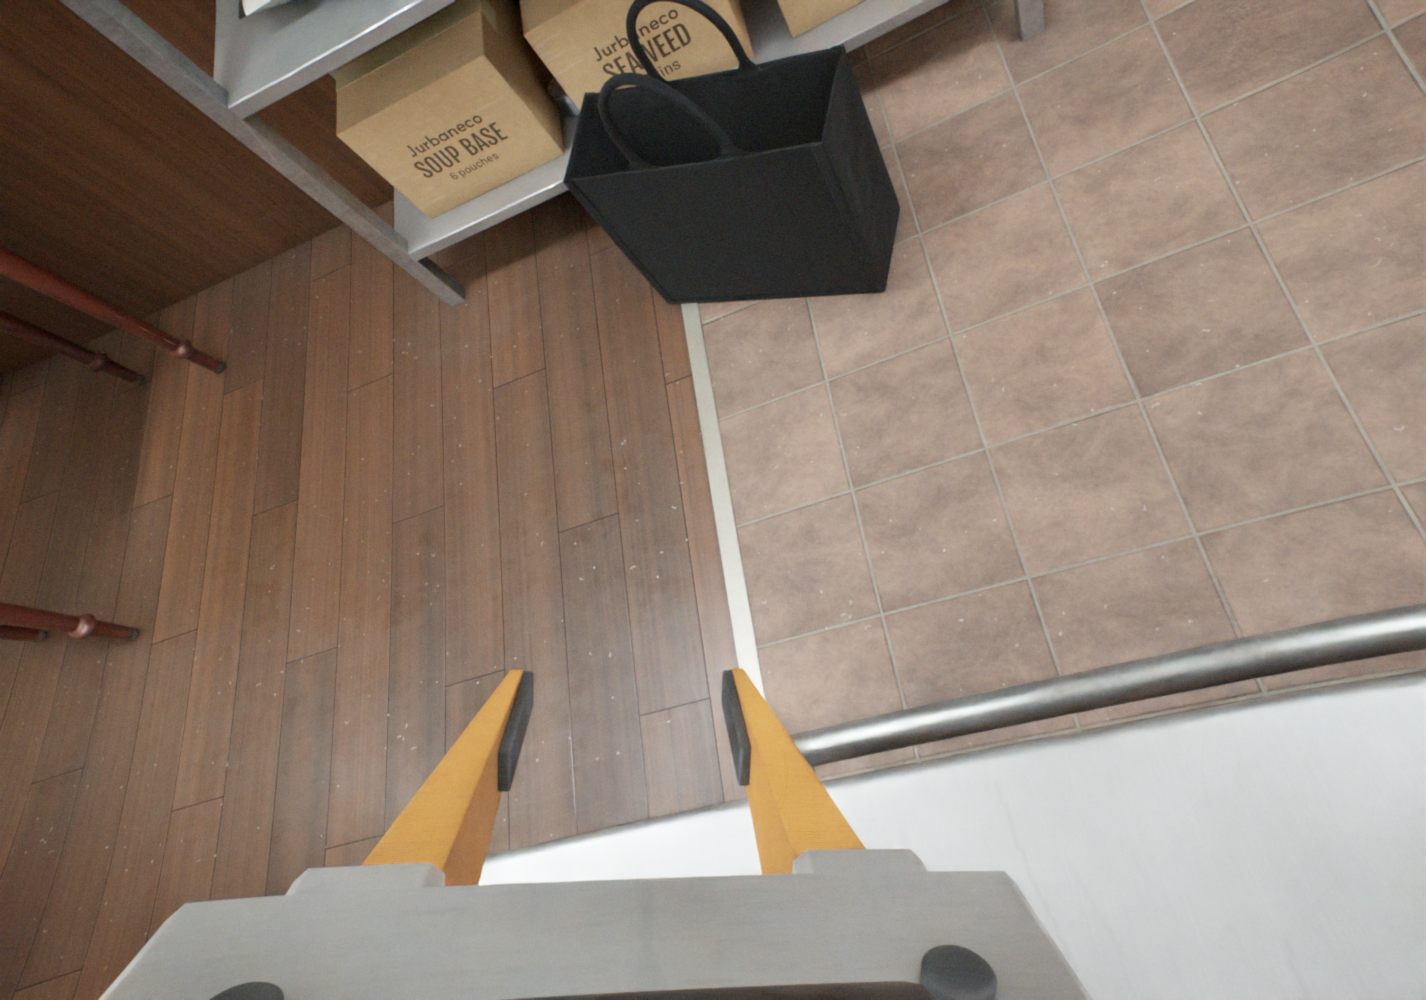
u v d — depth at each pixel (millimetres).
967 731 443
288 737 1575
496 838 1336
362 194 1975
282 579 1722
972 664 1138
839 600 1241
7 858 1737
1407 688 261
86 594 1943
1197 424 1129
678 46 1411
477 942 75
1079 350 1225
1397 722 259
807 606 1258
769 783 129
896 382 1323
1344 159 1173
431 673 1496
